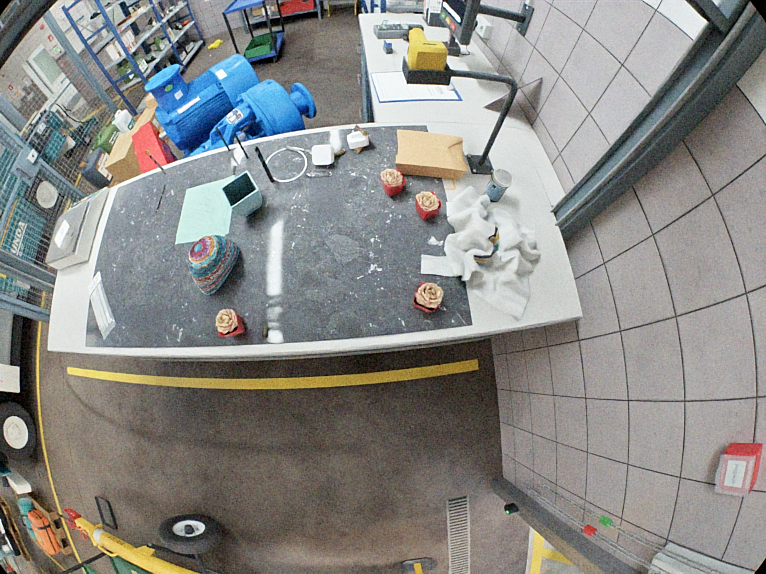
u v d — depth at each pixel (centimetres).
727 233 23.0
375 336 63.2
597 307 67.7
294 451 135.5
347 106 205.9
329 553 116.2
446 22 70.9
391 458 135.7
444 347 153.2
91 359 142.0
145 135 130.8
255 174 75.2
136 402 136.7
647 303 47.8
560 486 77.2
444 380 148.1
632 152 37.5
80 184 194.3
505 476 128.0
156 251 68.2
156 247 68.6
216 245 58.2
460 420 141.8
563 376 85.4
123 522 104.1
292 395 144.5
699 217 29.6
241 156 77.5
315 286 65.8
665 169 35.9
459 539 119.3
